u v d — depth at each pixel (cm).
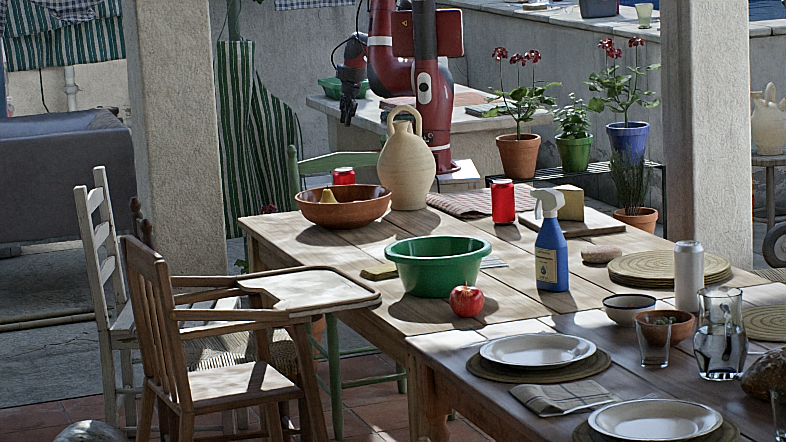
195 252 597.2
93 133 740.4
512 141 635.0
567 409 337.2
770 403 335.5
